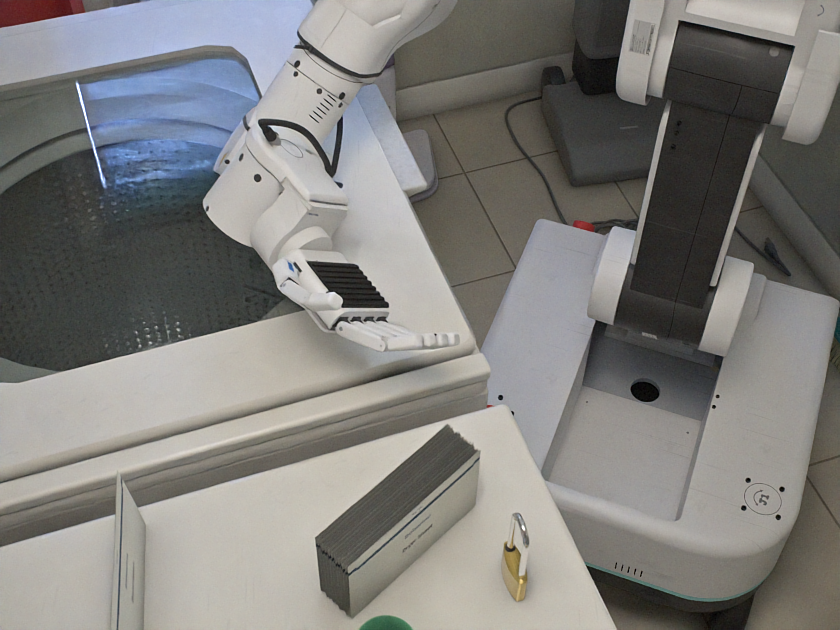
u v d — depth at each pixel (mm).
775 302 1914
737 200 1380
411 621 981
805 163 2415
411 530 963
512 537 970
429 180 2577
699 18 1195
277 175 1087
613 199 2594
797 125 1227
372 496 950
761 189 2577
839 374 2298
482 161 2665
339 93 1171
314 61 1158
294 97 1164
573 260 1966
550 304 1904
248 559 1015
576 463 1903
